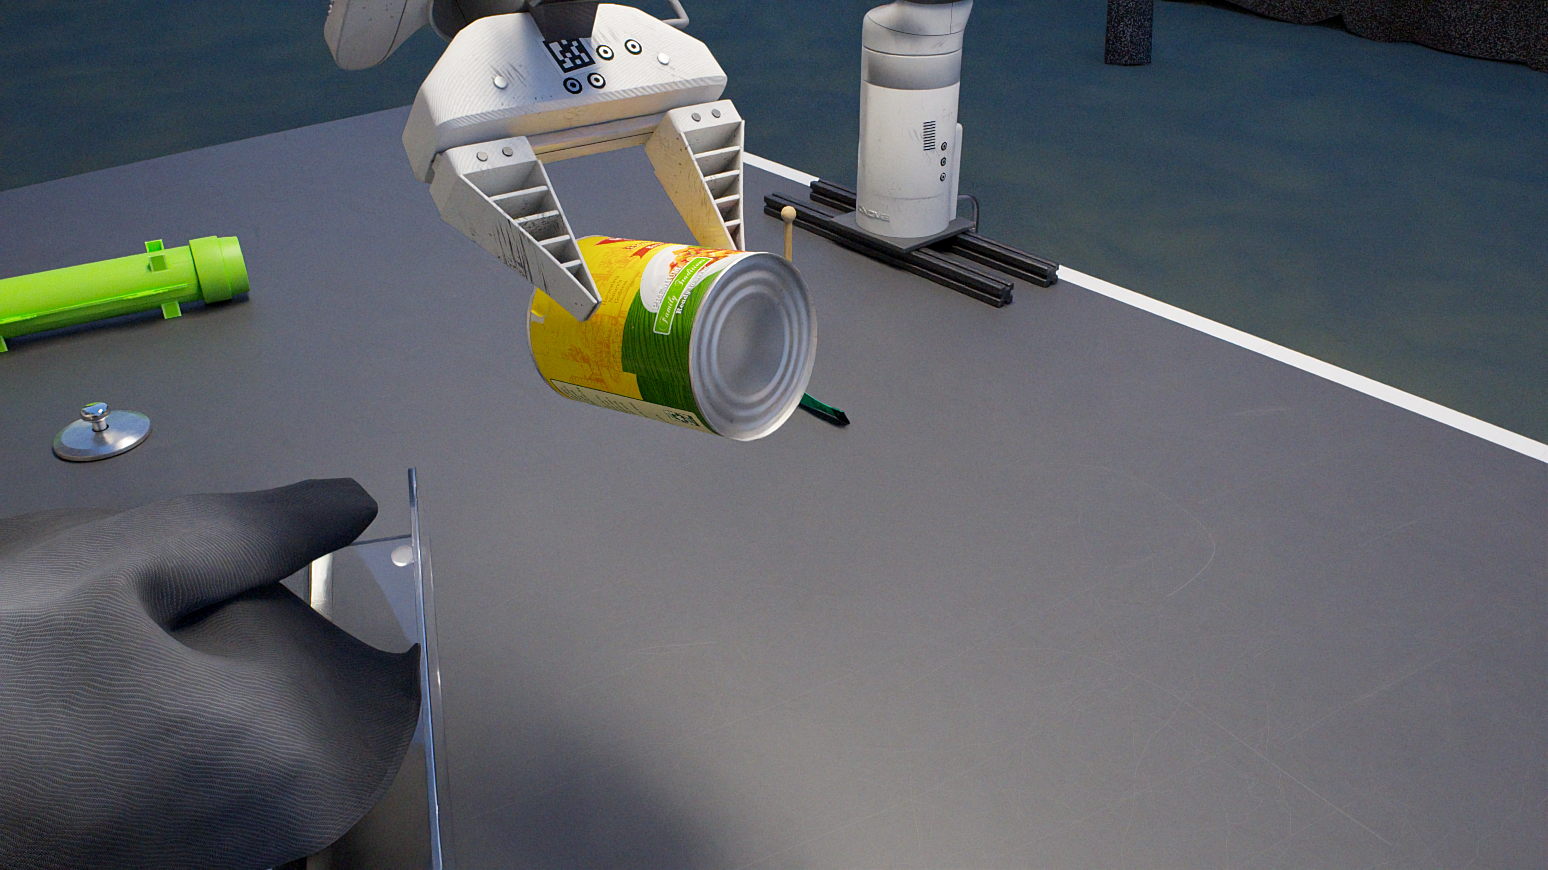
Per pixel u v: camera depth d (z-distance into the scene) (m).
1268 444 0.842
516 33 0.479
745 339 0.464
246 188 1.329
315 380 0.928
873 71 1.056
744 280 0.457
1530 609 0.679
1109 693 0.623
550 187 0.468
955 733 0.598
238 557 0.495
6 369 0.946
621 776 0.574
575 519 0.763
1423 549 0.732
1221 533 0.748
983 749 0.589
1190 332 1.001
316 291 1.078
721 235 0.509
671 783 0.570
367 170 1.381
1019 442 0.845
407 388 0.916
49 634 0.426
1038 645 0.656
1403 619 0.673
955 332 1.000
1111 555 0.728
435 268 1.123
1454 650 0.649
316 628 0.532
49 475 0.807
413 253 1.156
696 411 0.452
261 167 1.395
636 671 0.639
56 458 0.827
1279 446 0.840
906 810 0.555
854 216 1.167
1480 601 0.686
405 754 0.499
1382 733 0.595
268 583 0.509
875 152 1.089
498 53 0.471
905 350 0.971
